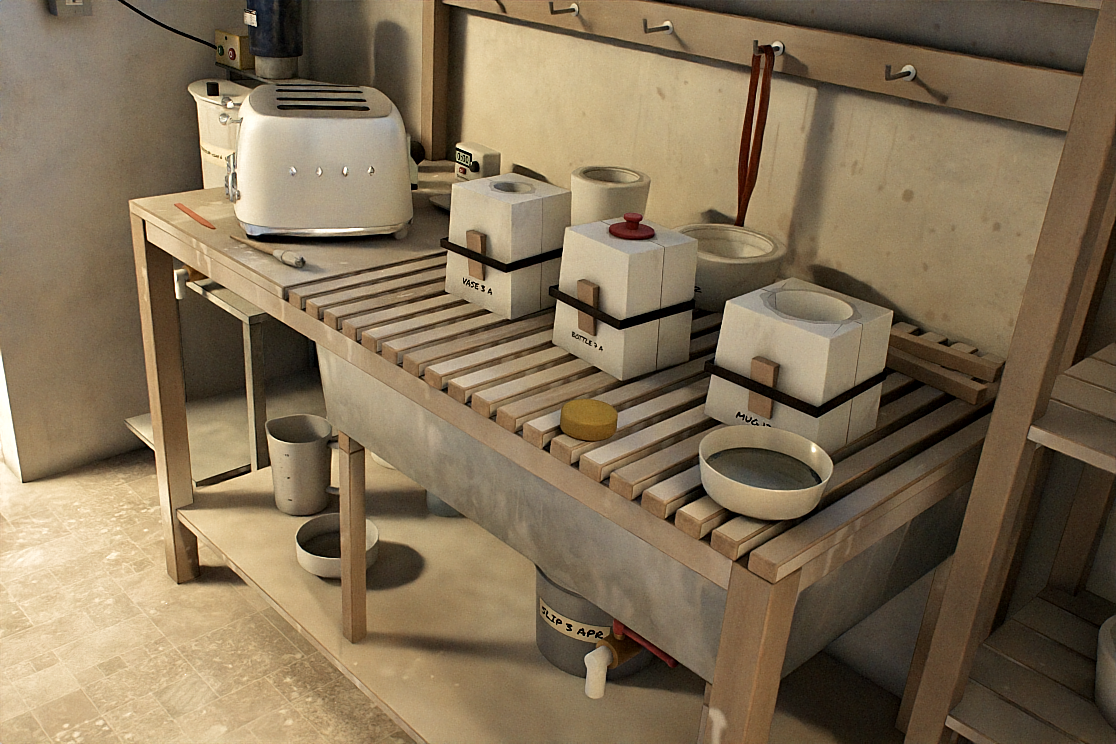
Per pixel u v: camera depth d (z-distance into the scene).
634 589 1.226
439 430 1.428
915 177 1.559
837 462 1.232
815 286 1.279
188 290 2.632
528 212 1.476
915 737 1.286
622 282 1.308
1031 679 1.314
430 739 1.619
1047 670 1.331
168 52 2.393
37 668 1.957
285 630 2.098
